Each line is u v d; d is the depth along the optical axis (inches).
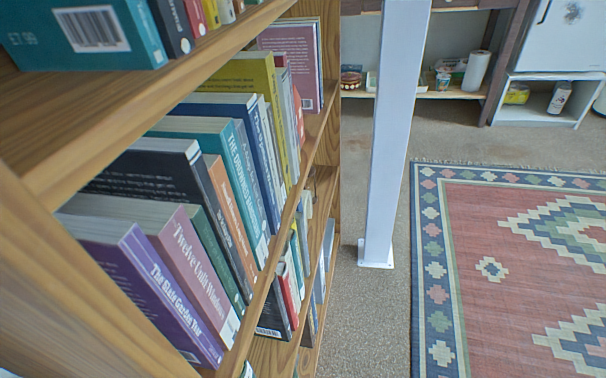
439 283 47.91
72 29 7.26
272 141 16.75
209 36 9.59
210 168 10.55
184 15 8.15
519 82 87.57
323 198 38.63
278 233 18.22
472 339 41.28
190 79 8.00
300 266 25.74
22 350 9.23
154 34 7.39
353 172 71.25
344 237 56.85
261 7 12.45
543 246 51.30
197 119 11.65
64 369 9.89
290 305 23.39
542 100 84.44
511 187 62.55
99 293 5.62
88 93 6.71
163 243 8.35
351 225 58.93
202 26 9.72
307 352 38.97
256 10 12.08
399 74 30.54
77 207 9.31
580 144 71.56
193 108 13.27
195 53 8.31
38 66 8.23
